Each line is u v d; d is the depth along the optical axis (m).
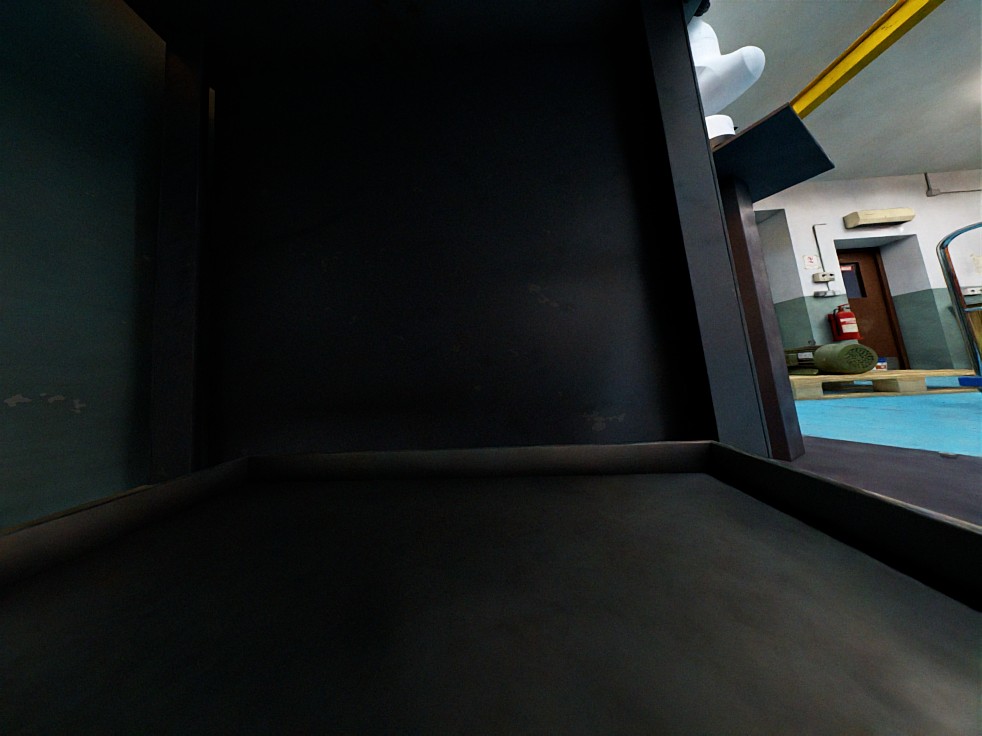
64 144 0.255
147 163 0.317
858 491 0.121
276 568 0.124
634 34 0.337
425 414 0.301
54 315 0.239
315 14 0.303
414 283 0.317
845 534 0.127
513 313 0.308
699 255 0.260
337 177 0.336
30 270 0.229
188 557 0.136
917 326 3.011
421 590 0.107
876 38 1.409
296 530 0.156
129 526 0.161
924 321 2.959
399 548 0.134
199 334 0.316
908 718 0.062
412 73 0.347
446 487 0.205
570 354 0.301
